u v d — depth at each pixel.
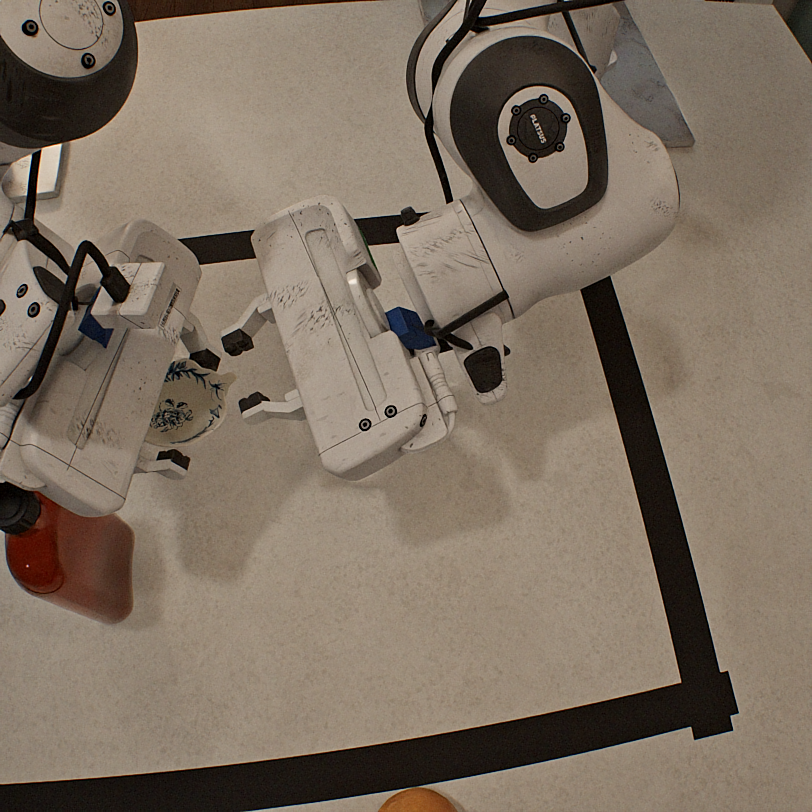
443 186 0.465
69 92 0.298
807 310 0.773
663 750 0.569
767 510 0.667
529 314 0.746
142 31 0.915
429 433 0.444
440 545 0.638
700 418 0.706
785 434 0.704
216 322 0.722
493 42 0.363
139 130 0.832
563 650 0.603
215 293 0.737
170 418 0.522
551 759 0.563
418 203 0.801
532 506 0.658
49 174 0.782
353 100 0.868
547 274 0.439
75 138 0.325
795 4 1.581
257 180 0.805
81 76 0.298
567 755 0.565
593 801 0.550
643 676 0.596
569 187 0.392
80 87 0.300
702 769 0.563
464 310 0.441
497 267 0.430
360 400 0.448
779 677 0.598
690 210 0.824
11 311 0.340
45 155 0.795
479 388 0.475
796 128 0.905
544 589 0.626
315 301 0.477
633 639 0.610
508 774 0.557
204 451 0.663
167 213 0.779
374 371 0.453
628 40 0.939
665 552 0.645
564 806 0.547
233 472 0.656
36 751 0.540
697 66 0.944
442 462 0.672
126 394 0.439
